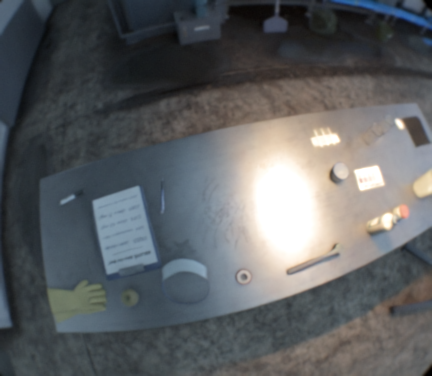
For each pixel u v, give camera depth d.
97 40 2.527
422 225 0.865
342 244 0.829
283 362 1.462
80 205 0.930
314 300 1.607
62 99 2.232
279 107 2.110
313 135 1.008
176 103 2.138
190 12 2.139
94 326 0.779
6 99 1.988
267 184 0.944
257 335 1.545
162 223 0.905
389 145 0.995
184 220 0.907
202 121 2.072
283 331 1.545
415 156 0.977
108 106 2.166
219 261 0.860
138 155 0.992
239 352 1.506
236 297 0.818
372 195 0.920
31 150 2.050
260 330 1.556
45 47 2.616
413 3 2.192
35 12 2.386
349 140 1.001
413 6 2.261
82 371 1.418
